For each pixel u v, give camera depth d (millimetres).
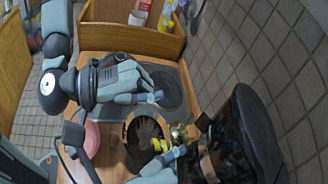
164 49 662
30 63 1202
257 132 156
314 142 112
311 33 89
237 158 169
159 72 620
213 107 477
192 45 608
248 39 294
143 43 616
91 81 186
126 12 1419
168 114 544
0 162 246
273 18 191
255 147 142
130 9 1397
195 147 308
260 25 240
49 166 781
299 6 99
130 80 200
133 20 538
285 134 197
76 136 111
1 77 616
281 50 190
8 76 744
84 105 192
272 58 223
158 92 214
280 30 179
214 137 218
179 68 707
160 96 215
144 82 216
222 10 382
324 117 84
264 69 254
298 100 157
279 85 210
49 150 1024
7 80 735
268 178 130
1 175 242
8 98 788
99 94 199
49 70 158
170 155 194
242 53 325
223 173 200
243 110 164
